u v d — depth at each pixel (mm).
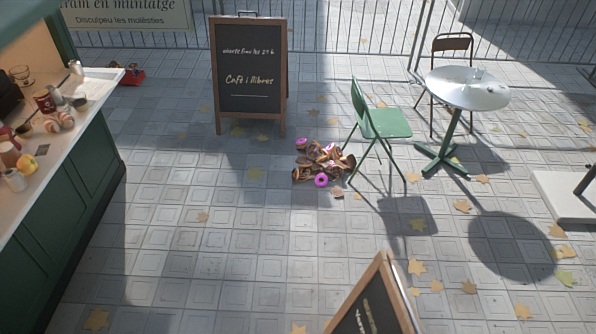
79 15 3872
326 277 2376
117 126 3443
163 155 3169
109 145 2761
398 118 2848
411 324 1192
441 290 2323
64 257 2261
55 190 2157
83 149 2428
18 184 1537
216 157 3164
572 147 3355
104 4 3792
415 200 2859
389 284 1307
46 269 2096
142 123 3481
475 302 2268
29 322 1964
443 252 2525
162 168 3056
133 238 2558
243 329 2127
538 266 2455
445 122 3587
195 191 2882
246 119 3553
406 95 3914
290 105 3733
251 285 2326
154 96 3807
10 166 1637
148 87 3926
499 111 3737
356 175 3041
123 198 2816
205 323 2147
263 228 2643
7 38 434
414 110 3716
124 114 3578
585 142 3411
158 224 2649
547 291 2329
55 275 2178
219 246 2527
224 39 3001
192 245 2528
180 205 2778
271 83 3151
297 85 4004
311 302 2256
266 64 3082
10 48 2255
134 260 2434
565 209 2726
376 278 1403
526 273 2416
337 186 2924
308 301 2258
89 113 1966
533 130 3524
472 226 2688
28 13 464
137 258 2445
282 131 3334
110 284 2307
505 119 3645
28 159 1601
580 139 3441
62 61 2244
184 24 3936
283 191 2900
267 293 2289
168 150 3220
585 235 2643
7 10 453
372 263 1429
